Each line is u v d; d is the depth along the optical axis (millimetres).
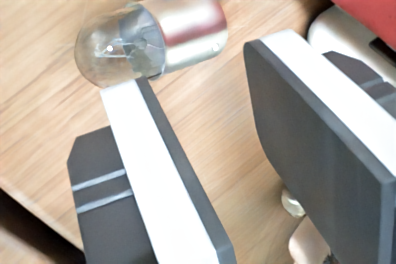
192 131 162
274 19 148
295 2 149
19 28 94
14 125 110
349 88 63
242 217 249
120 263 53
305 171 71
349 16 154
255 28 145
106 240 56
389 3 107
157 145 61
